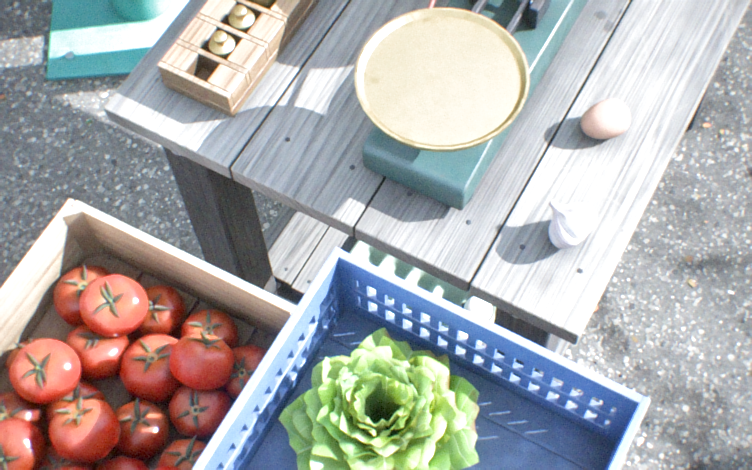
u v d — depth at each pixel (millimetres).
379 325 1065
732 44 2343
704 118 2257
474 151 1166
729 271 2092
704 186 2181
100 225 1177
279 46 1296
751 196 2168
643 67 1284
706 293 2072
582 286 1154
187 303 1223
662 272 2095
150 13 2389
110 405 1086
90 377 1150
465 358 1024
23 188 2224
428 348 1049
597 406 963
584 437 1009
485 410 1024
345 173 1227
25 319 1186
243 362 1131
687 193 2175
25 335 1200
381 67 1128
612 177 1215
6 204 2208
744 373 1995
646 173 1216
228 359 1108
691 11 1321
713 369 2001
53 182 2229
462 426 940
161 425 1114
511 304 1148
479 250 1177
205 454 894
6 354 1180
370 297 1019
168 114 1272
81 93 2331
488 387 1034
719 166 2202
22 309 1172
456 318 954
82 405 1070
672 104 1258
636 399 906
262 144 1249
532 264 1168
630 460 1926
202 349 1098
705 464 1919
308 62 1301
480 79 1117
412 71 1124
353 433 916
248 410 933
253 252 1624
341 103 1272
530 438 1008
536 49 1207
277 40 1282
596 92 1269
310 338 1009
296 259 1794
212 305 1216
